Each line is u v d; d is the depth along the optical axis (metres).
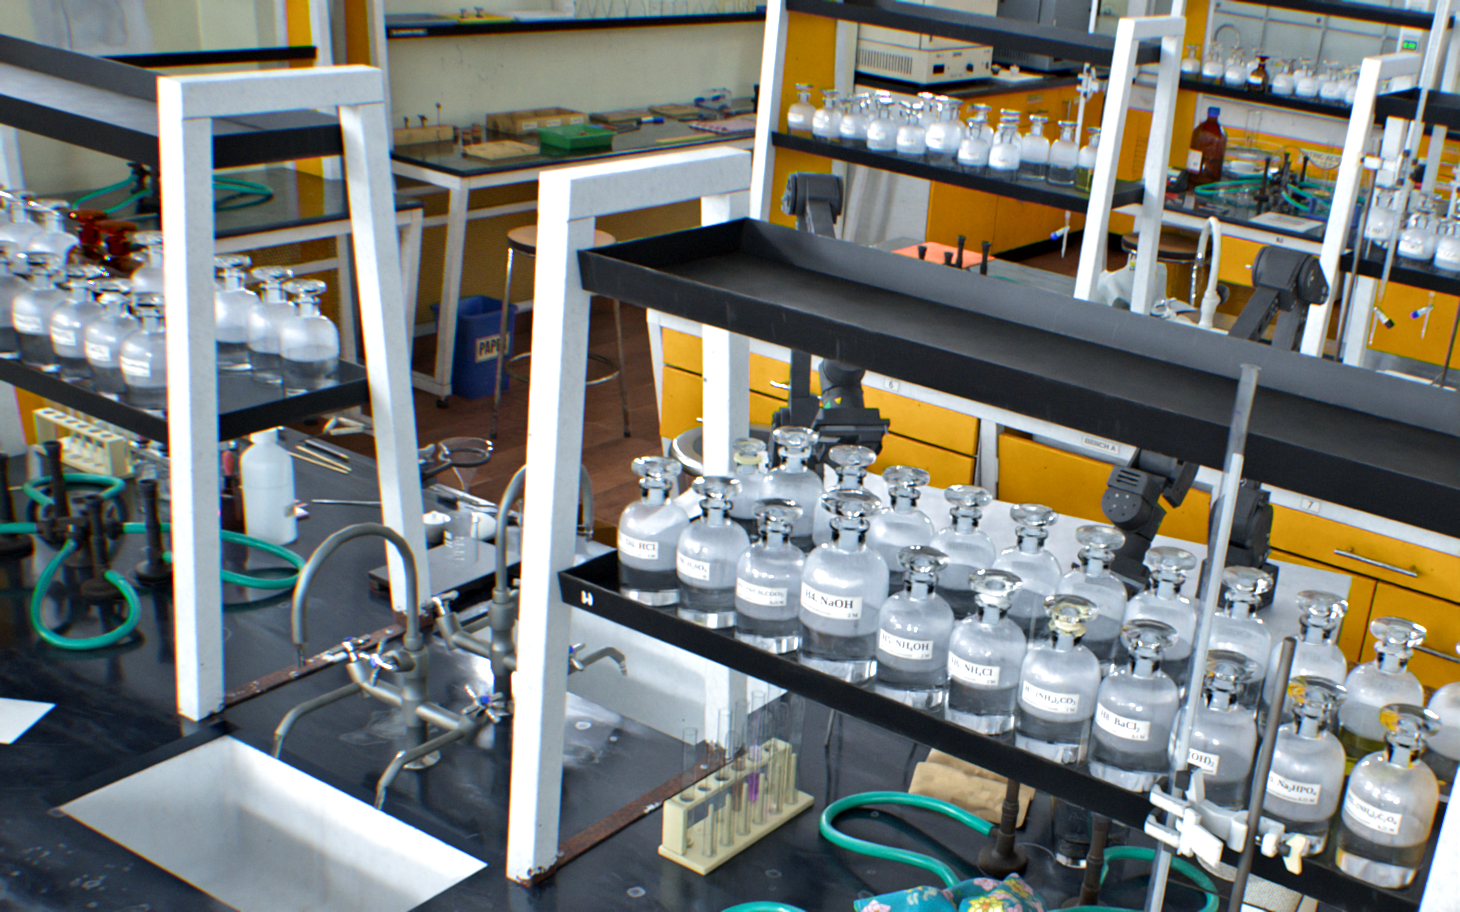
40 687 2.157
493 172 5.358
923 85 7.384
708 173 1.764
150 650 2.275
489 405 5.728
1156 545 2.920
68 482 2.752
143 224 4.281
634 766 2.132
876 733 2.274
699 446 3.745
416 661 2.021
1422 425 1.507
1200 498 3.544
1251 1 6.047
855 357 1.503
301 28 4.840
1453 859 1.309
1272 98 6.087
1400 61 3.589
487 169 5.336
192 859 2.145
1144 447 1.382
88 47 4.713
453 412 5.628
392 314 2.193
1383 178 3.811
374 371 2.227
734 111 6.773
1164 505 3.604
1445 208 6.489
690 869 1.938
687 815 1.929
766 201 4.376
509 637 2.183
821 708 2.322
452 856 1.969
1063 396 1.401
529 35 6.091
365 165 2.088
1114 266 8.635
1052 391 1.404
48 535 2.465
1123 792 1.460
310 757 2.072
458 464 2.471
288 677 2.239
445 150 5.522
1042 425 3.673
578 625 2.599
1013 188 3.997
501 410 5.695
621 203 1.664
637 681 2.567
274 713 2.159
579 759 2.133
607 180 1.637
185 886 1.812
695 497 2.902
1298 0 5.954
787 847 2.000
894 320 1.649
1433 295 5.609
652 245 1.716
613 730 2.208
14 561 2.476
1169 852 1.337
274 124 2.171
